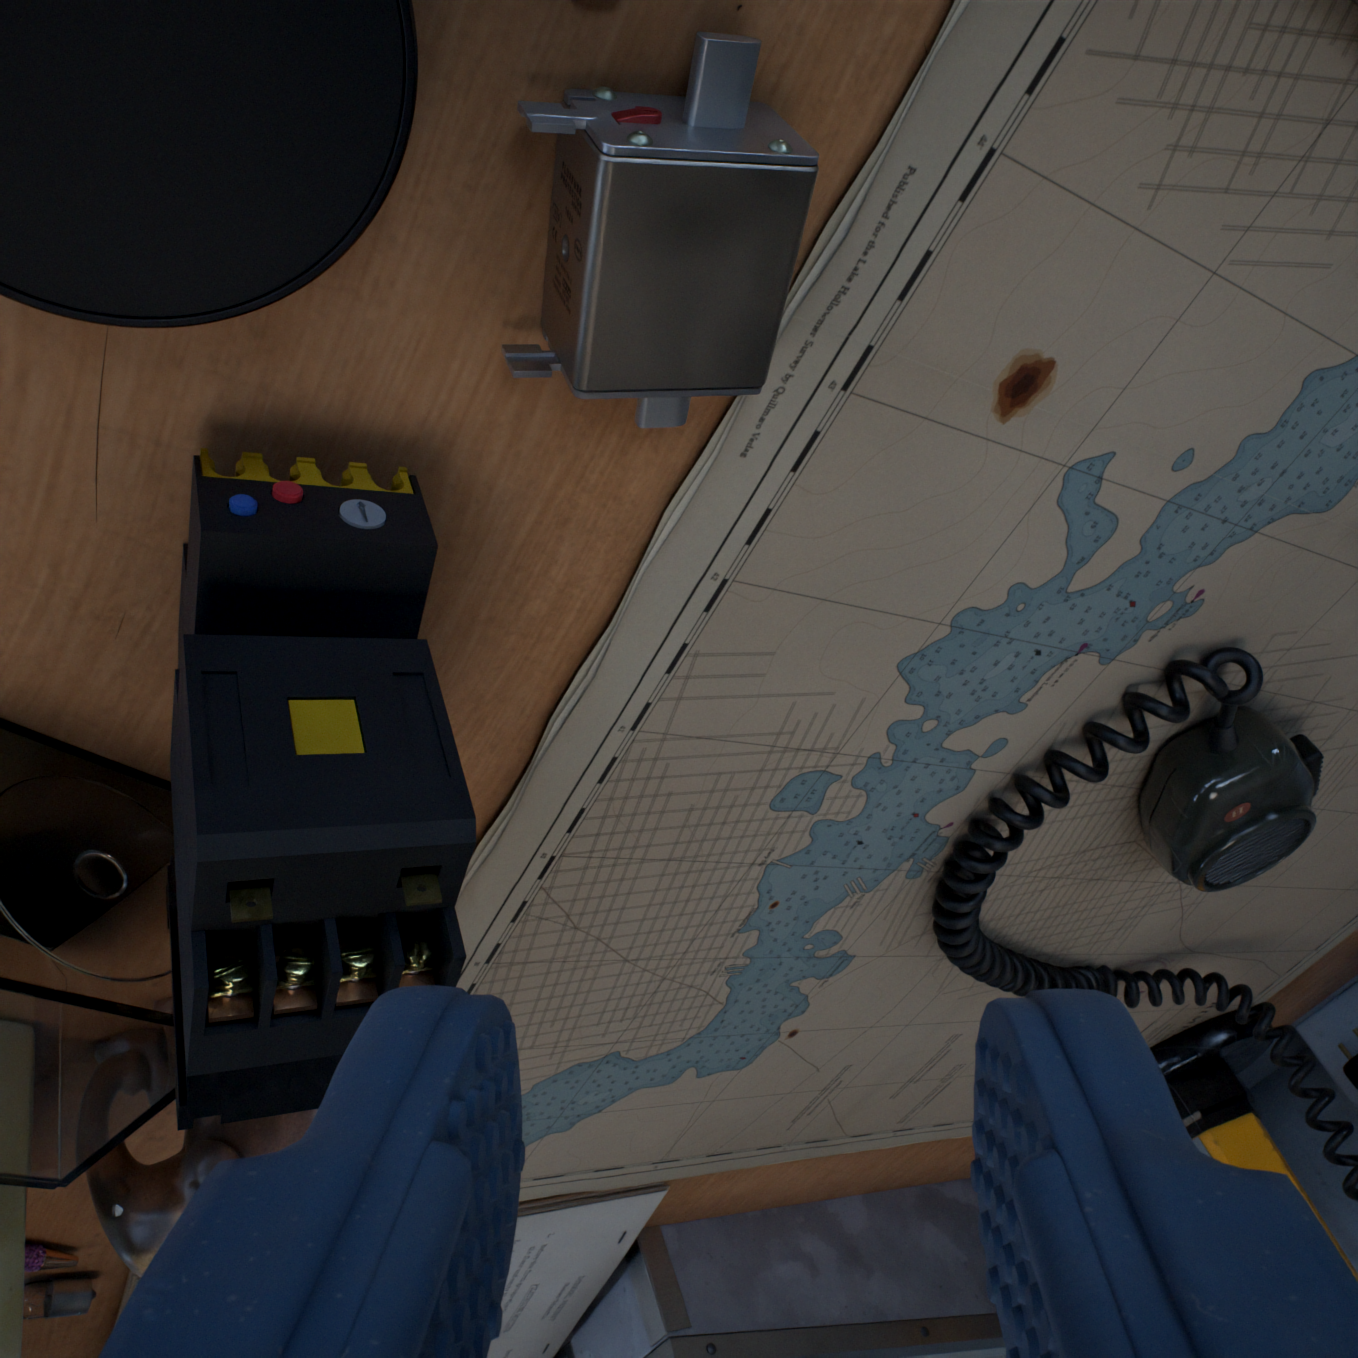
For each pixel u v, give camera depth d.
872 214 0.257
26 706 0.280
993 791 0.461
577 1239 0.650
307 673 0.213
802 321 0.270
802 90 0.236
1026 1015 0.091
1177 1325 0.062
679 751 0.373
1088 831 0.515
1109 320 0.304
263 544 0.222
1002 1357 0.857
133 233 0.187
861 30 0.231
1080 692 0.430
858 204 0.255
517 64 0.214
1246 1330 0.060
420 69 0.209
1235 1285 0.063
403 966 0.200
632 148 0.203
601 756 0.361
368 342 0.243
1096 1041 0.086
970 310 0.286
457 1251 0.086
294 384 0.244
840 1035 0.585
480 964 0.423
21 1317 0.306
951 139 0.251
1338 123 0.283
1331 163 0.291
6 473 0.237
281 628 0.237
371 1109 0.082
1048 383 0.312
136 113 0.175
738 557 0.319
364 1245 0.070
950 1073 0.681
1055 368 0.309
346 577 0.234
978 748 0.434
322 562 0.229
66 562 0.256
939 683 0.395
